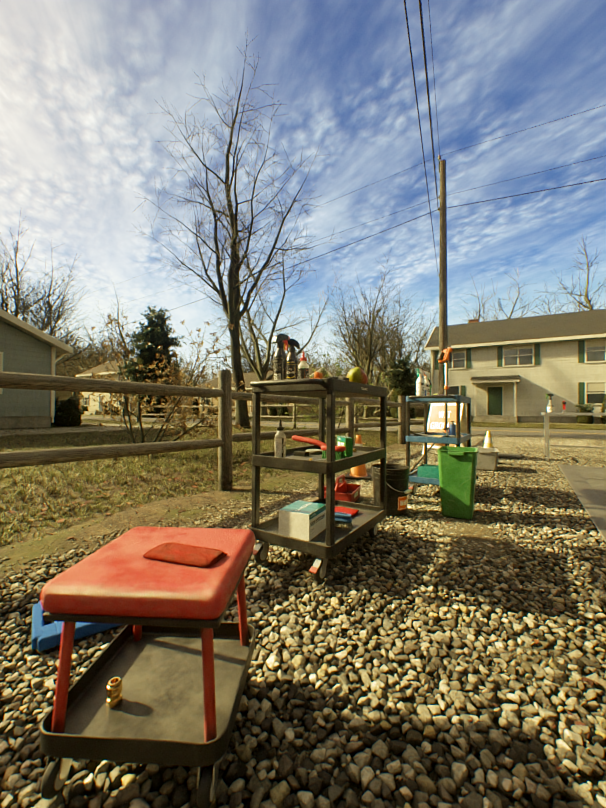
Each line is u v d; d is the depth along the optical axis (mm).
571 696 890
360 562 1678
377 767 711
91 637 1101
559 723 807
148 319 31453
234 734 786
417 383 3034
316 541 1575
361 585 1455
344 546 1542
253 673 971
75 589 639
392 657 1033
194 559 731
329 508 1447
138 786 664
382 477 1991
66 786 663
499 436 10396
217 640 954
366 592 1398
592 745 766
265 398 3659
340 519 1768
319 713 834
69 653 665
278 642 1105
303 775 689
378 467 2640
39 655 1039
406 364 28704
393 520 2339
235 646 930
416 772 704
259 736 782
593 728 802
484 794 666
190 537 885
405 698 897
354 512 1975
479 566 1639
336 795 658
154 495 3075
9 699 864
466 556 1752
